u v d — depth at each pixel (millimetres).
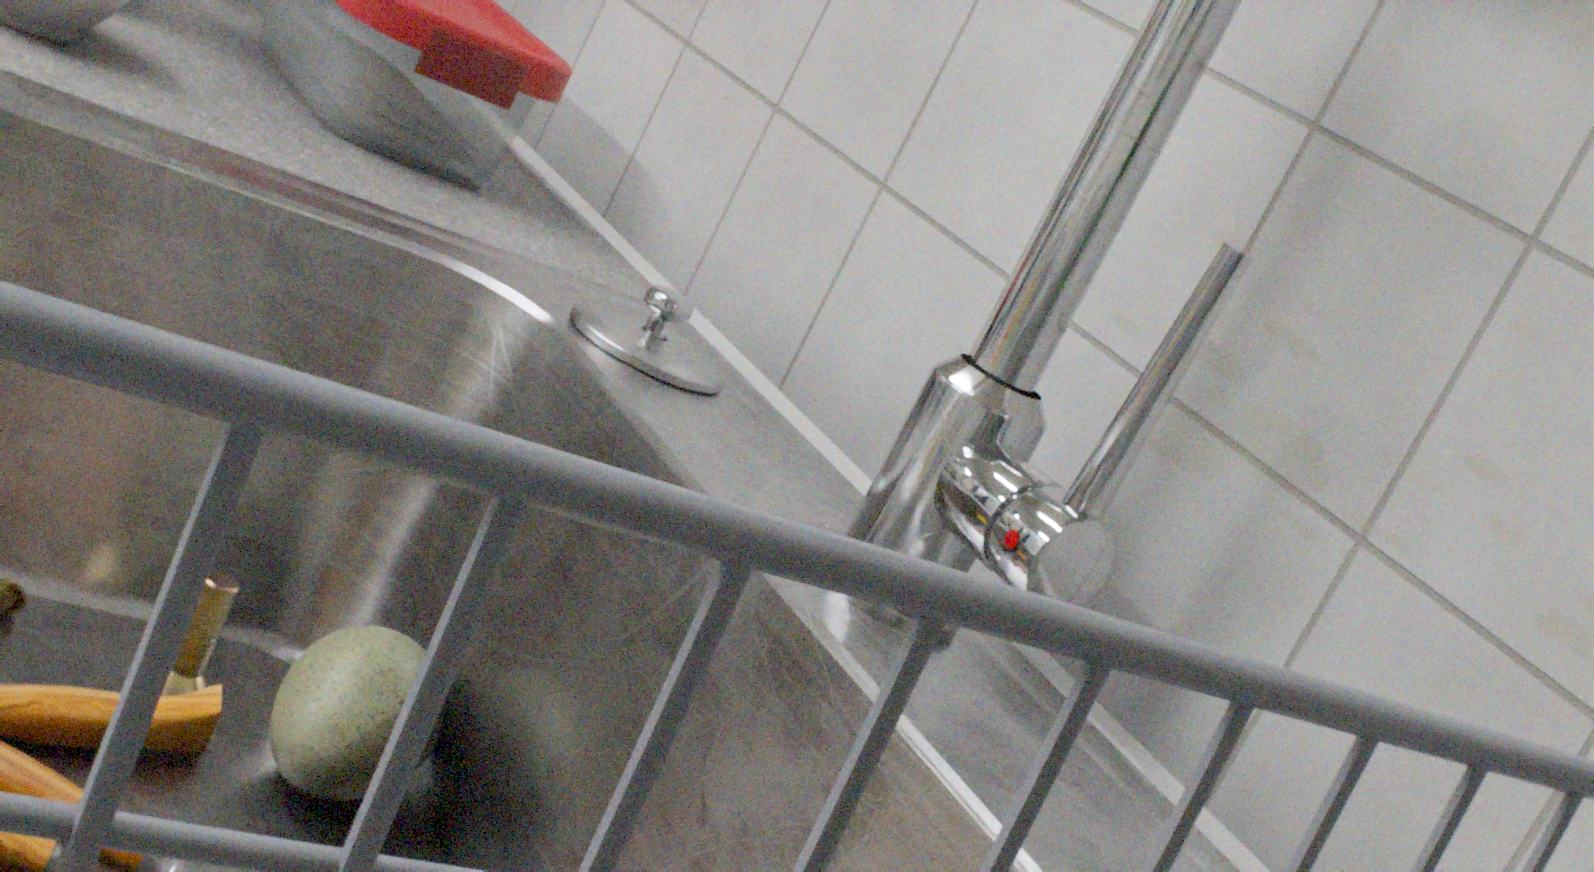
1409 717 299
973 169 790
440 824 738
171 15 973
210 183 739
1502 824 542
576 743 689
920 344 790
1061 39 768
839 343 831
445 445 201
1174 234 696
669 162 973
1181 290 687
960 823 543
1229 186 681
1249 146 678
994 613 247
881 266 821
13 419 736
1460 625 568
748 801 612
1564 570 546
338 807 731
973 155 792
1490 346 583
